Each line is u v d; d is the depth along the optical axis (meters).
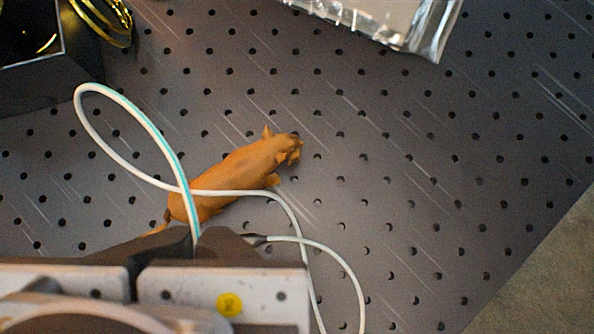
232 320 0.115
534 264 1.128
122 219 0.347
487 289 0.333
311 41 0.378
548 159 0.354
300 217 0.346
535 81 0.368
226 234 0.176
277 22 0.382
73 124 0.364
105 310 0.087
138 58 0.376
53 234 0.345
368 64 0.373
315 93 0.368
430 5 0.373
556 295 1.111
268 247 0.353
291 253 0.340
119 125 0.364
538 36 0.377
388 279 0.335
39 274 0.114
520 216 0.344
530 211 0.345
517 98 0.365
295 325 0.114
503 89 0.367
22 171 0.356
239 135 0.361
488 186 0.350
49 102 0.361
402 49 0.376
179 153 0.360
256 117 0.364
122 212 0.348
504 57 0.373
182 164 0.356
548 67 0.371
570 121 0.361
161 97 0.368
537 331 1.093
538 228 0.342
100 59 0.370
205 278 0.113
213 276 0.112
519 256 0.338
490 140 0.358
